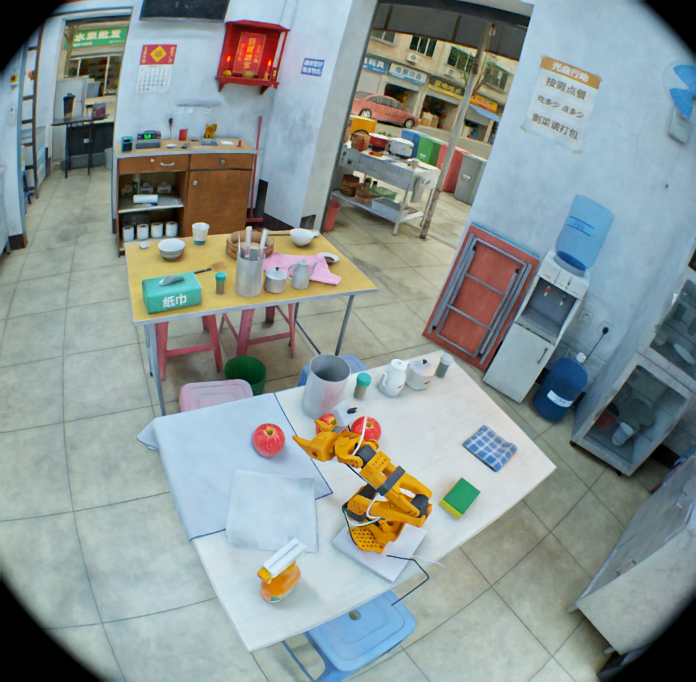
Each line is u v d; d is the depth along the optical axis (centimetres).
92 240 281.3
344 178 447.4
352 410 67.8
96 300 221.7
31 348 170.6
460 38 329.2
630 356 175.4
